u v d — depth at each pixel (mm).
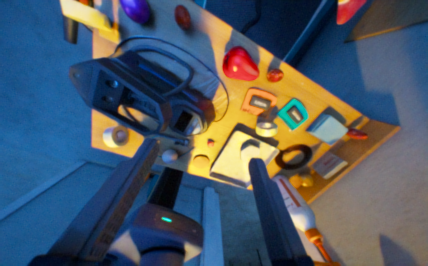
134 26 222
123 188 65
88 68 121
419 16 343
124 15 214
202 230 447
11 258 684
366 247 290
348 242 319
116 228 62
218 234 1258
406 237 250
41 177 1365
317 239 282
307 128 352
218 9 536
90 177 1204
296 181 462
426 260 225
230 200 1832
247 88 288
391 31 398
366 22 472
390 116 332
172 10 216
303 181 413
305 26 594
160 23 223
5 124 1071
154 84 172
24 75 919
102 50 234
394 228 266
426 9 335
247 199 1854
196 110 194
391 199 283
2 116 1039
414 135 285
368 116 374
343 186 368
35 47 850
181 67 258
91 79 125
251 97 290
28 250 727
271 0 538
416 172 266
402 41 365
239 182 429
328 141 351
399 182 281
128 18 216
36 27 804
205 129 210
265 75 278
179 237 360
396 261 250
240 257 2884
